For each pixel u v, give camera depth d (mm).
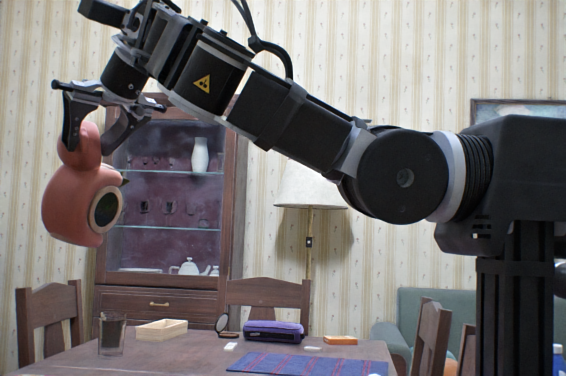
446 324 1583
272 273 3857
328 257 3832
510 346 684
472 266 3741
